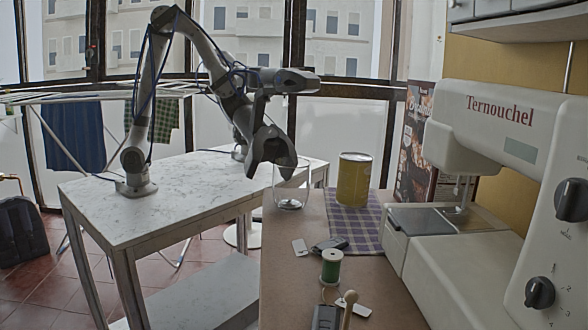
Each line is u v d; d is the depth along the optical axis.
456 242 0.398
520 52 0.590
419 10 1.777
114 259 0.565
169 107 1.647
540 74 0.536
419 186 0.601
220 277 1.224
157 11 0.668
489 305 0.272
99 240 0.614
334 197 0.736
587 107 0.179
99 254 1.696
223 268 1.284
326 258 0.417
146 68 0.716
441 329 0.311
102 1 1.766
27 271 1.421
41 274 1.422
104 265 1.601
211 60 0.758
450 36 0.889
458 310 0.284
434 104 0.446
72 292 1.341
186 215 0.693
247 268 1.294
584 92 0.433
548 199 0.215
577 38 0.427
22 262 1.487
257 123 0.723
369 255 0.506
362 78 2.030
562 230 0.197
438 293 0.329
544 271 0.212
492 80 0.705
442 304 0.317
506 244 0.386
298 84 0.856
